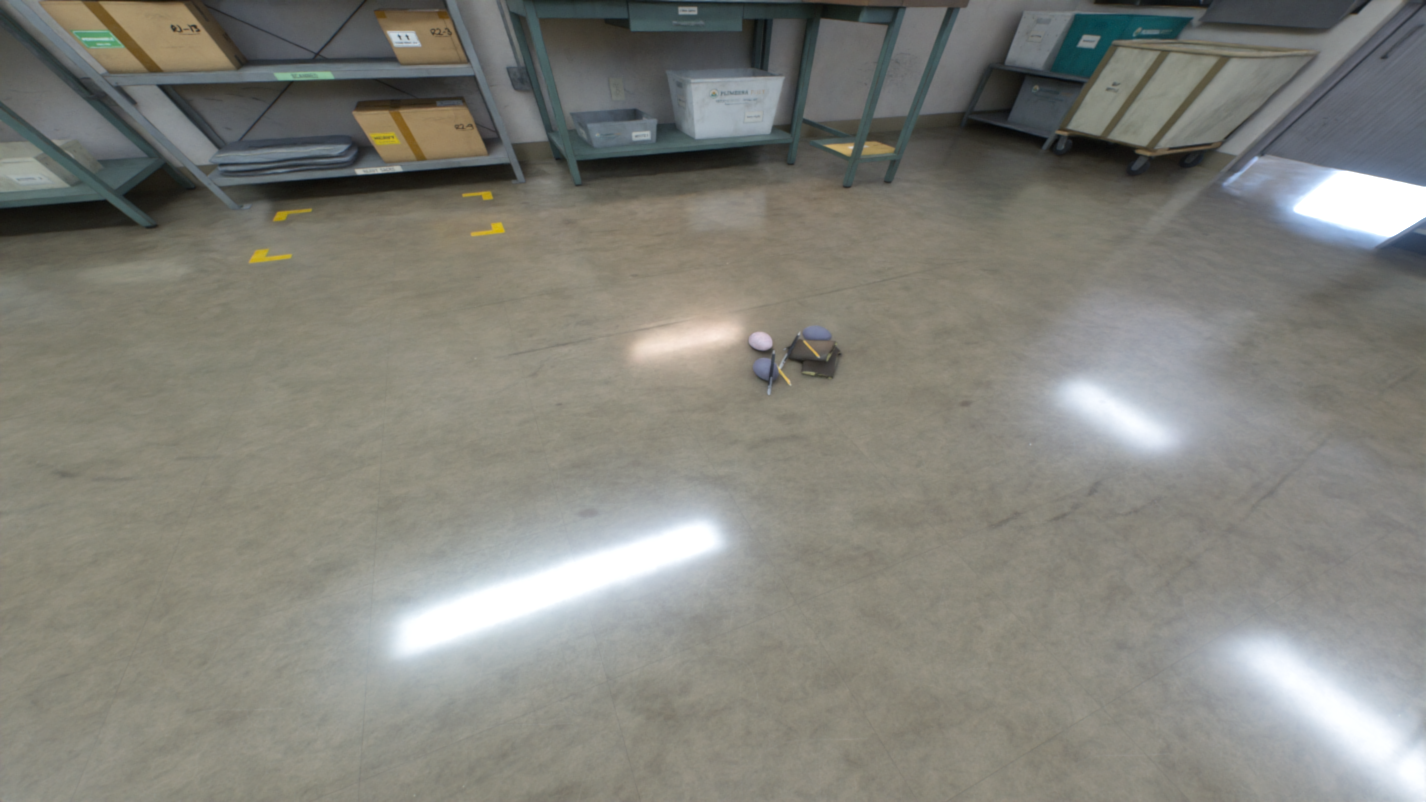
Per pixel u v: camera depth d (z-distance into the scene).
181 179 1.872
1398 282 1.500
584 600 0.680
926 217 1.846
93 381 1.018
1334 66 1.981
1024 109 2.781
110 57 1.370
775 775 0.534
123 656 0.613
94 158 1.649
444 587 0.690
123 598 0.669
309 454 0.876
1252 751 0.559
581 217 1.776
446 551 0.733
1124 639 0.653
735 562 0.729
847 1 1.510
